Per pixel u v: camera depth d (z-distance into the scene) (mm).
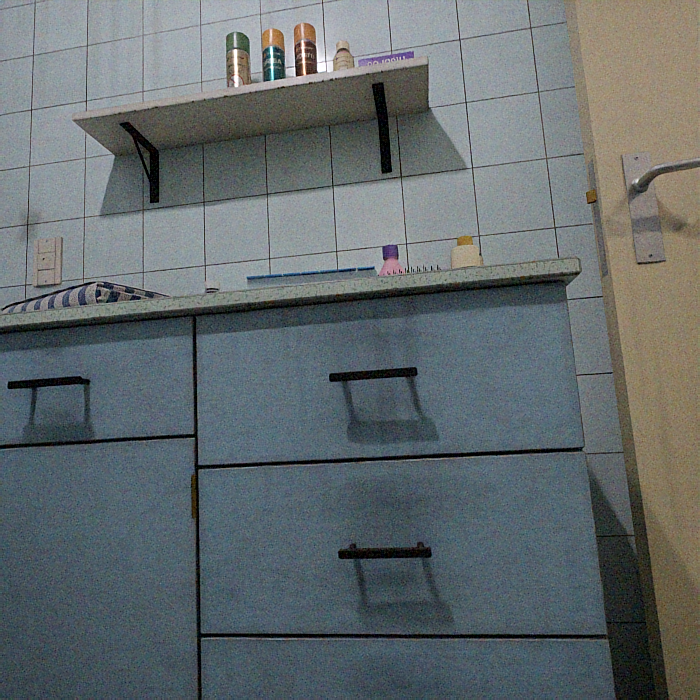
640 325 746
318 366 591
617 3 817
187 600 578
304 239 1070
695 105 780
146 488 604
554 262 550
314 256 1061
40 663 596
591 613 513
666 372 733
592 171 802
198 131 1083
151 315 620
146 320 634
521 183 1014
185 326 623
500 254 1001
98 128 1051
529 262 555
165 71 1178
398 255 932
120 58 1202
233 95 973
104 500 610
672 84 789
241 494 585
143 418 616
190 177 1131
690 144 773
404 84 969
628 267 760
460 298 575
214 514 587
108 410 624
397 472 561
